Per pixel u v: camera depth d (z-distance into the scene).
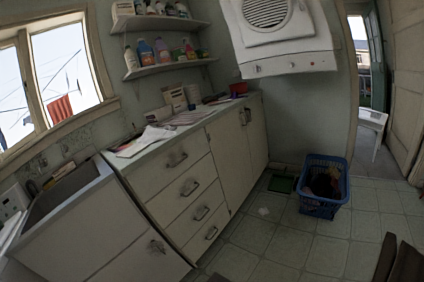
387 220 0.468
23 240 0.140
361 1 0.709
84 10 0.478
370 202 0.696
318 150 1.162
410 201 0.400
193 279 0.734
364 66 2.716
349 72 0.690
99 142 0.802
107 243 0.397
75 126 0.656
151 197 0.535
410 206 0.376
